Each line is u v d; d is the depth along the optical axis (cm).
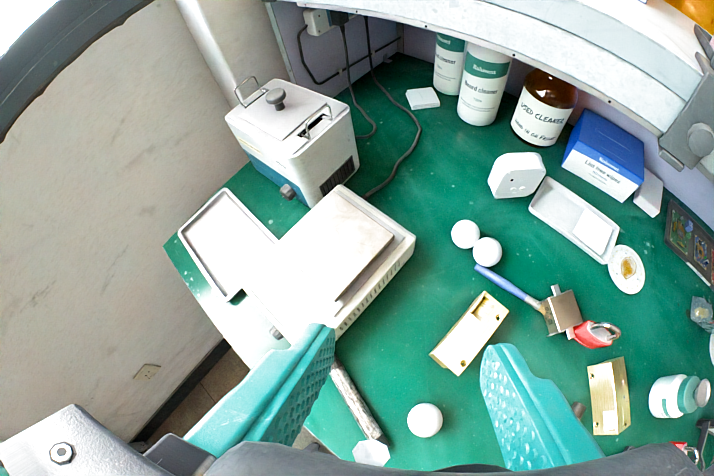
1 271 27.0
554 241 39.4
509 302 36.1
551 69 20.1
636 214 38.9
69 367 47.8
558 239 39.4
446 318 36.4
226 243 46.3
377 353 35.3
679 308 28.9
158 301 69.2
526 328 33.9
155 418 89.6
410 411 29.3
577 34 15.8
